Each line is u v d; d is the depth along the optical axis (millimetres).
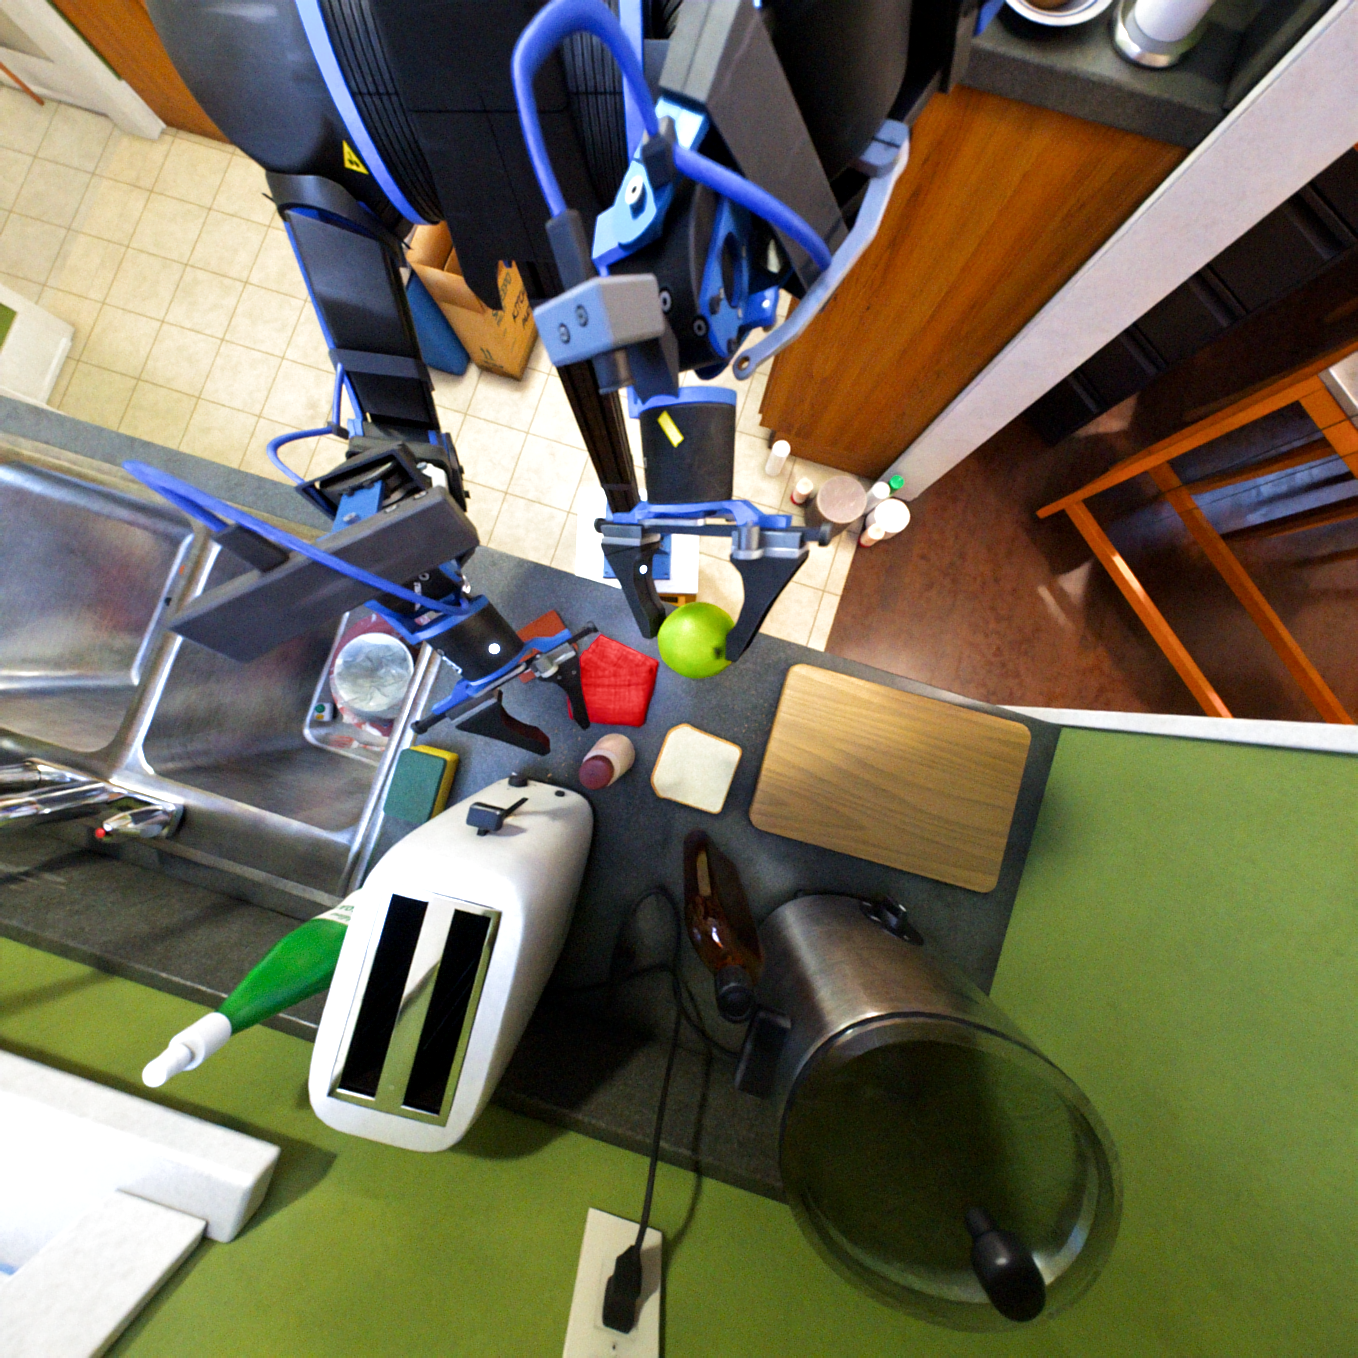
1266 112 480
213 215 1480
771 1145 368
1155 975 323
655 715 461
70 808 418
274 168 219
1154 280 656
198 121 1448
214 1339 206
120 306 1461
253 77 197
